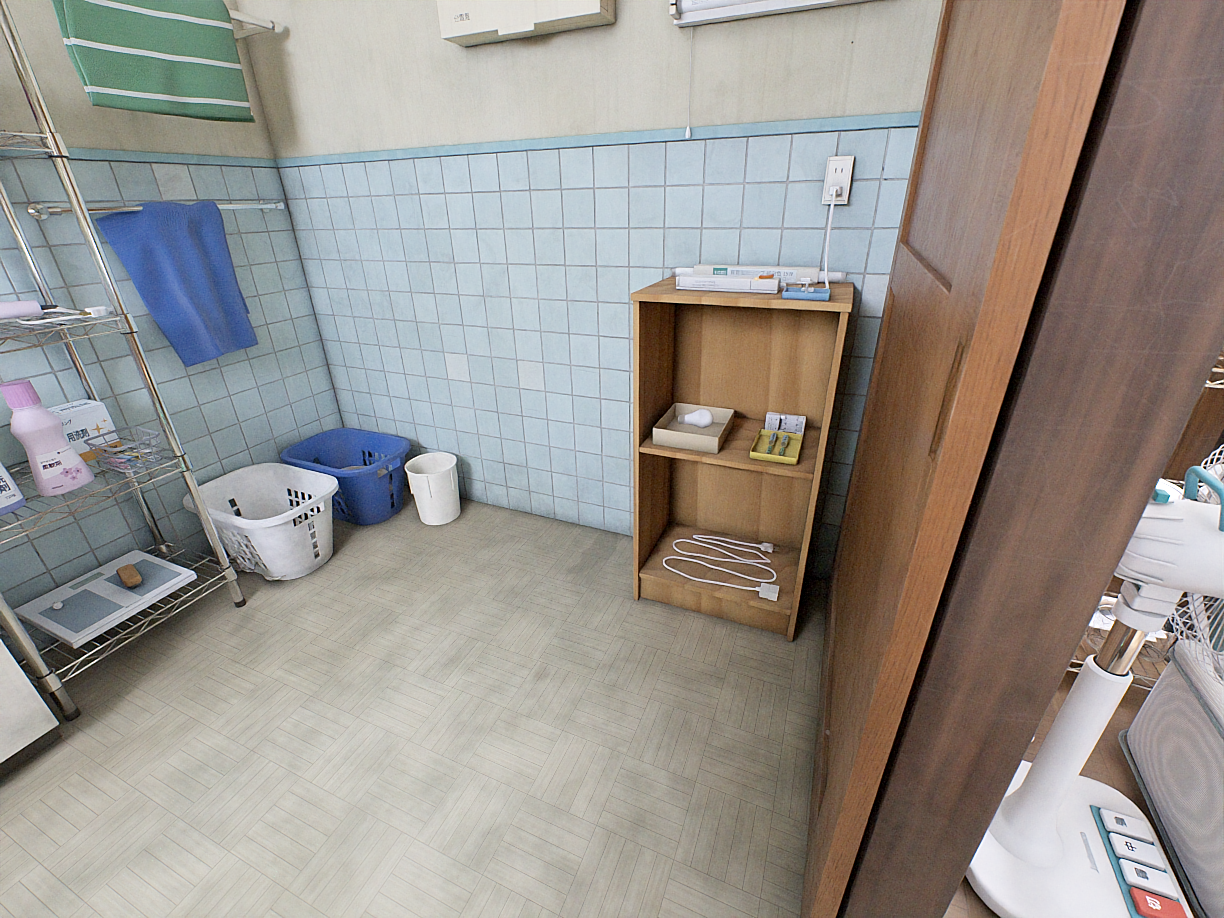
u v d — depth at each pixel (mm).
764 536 1712
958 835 643
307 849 1011
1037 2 368
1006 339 395
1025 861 928
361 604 1638
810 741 1194
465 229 1702
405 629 1538
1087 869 914
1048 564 477
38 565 1456
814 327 1397
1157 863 903
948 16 964
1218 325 368
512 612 1594
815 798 985
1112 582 1655
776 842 1007
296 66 1702
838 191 1210
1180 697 1001
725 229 1394
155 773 1153
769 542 1713
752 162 1307
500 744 1204
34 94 1060
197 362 1656
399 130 1650
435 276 1819
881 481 896
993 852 943
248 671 1407
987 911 900
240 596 1628
